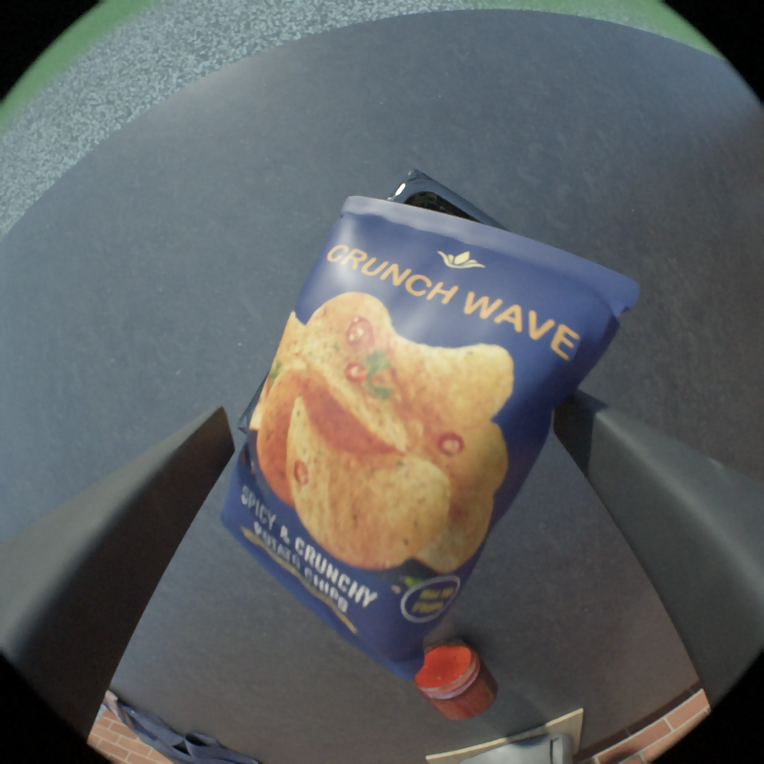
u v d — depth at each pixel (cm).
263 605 32.2
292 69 26.5
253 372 29.7
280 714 34.9
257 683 34.0
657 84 25.2
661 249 27.9
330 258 10.2
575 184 27.5
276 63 26.4
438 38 25.8
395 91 26.8
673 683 35.5
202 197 28.1
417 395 7.7
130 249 28.6
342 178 27.9
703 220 27.2
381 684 33.5
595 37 24.7
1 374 30.2
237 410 30.0
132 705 37.1
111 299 29.1
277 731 35.6
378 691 33.7
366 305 9.0
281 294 29.0
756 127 24.2
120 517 5.2
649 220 27.6
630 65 25.1
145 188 27.9
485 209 28.0
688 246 27.7
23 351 29.8
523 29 25.2
